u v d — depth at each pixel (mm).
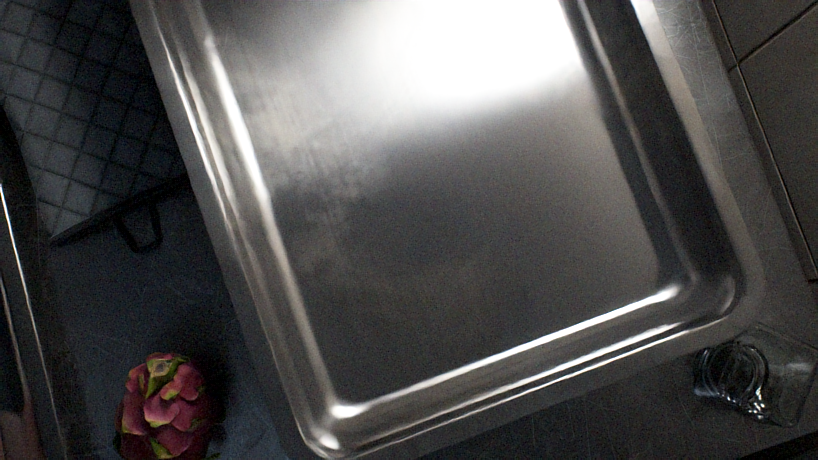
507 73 661
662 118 615
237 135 646
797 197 830
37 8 726
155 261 736
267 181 645
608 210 651
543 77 662
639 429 732
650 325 620
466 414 570
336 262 639
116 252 736
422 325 635
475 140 654
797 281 753
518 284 641
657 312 634
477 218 647
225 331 731
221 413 682
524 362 627
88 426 717
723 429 735
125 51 729
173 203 743
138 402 643
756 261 587
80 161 718
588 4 655
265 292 600
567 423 731
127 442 659
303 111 652
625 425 732
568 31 666
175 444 649
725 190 593
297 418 568
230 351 729
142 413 642
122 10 735
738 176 763
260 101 652
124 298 731
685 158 609
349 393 627
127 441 658
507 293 640
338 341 632
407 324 635
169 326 730
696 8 781
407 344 633
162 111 731
